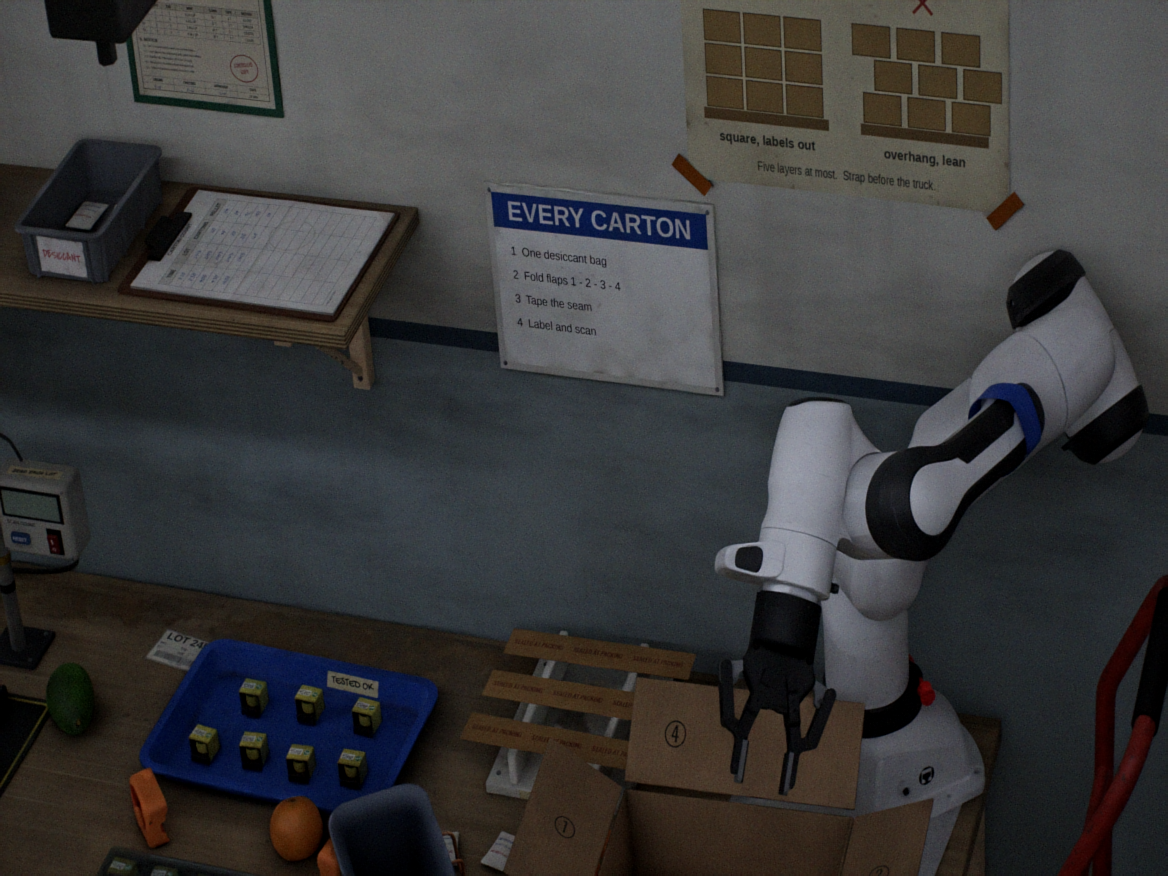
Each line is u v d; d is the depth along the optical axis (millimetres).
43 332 4127
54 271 3760
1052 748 3852
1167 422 3573
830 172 3576
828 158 3568
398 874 3659
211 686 4046
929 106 3489
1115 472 3630
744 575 3150
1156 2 3332
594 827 3527
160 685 4065
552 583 4015
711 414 3800
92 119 3928
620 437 3866
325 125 3803
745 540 3871
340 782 3851
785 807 3746
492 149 3732
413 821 3633
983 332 3606
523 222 3755
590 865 3486
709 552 3900
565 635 3962
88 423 4174
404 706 3969
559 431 3895
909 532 3105
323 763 3902
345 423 4013
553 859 3465
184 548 4218
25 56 3920
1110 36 3371
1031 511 3698
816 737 3146
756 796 3546
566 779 3556
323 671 4010
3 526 4005
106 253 3739
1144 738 3191
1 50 3929
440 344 3898
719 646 3965
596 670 3970
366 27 3714
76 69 3900
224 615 4169
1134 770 3181
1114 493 3645
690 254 3691
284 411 4041
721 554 3150
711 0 3526
